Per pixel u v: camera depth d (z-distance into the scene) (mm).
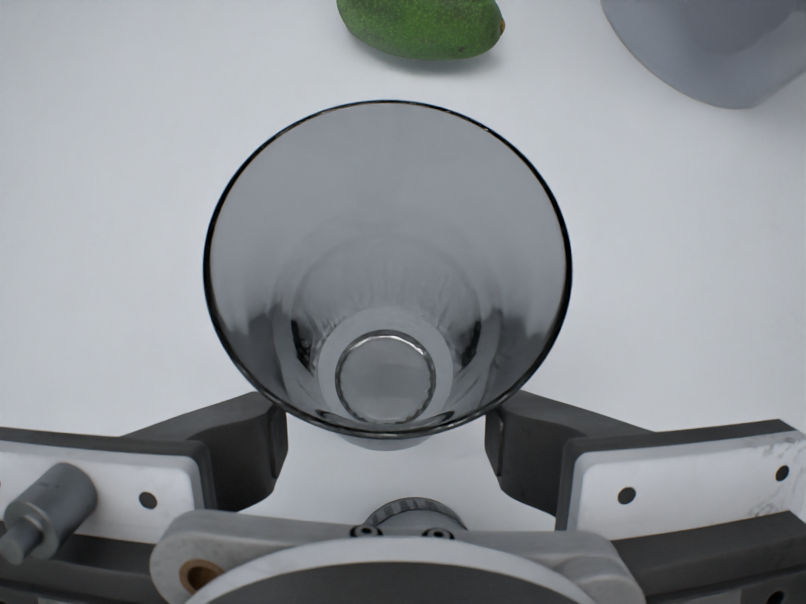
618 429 112
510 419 127
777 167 341
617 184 326
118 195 303
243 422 121
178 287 295
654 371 305
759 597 68
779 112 351
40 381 279
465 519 283
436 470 287
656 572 68
